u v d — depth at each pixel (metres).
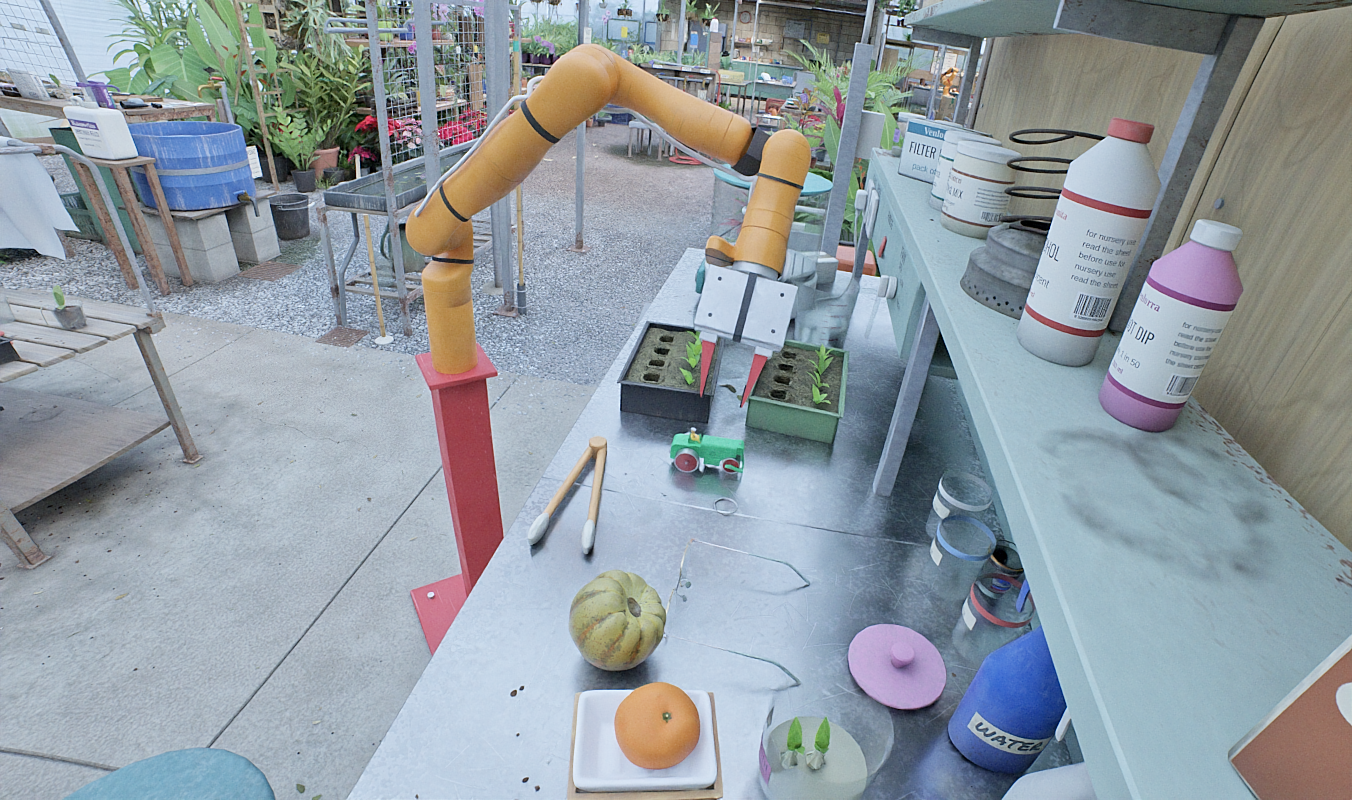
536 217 4.817
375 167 5.467
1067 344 0.506
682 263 1.598
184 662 1.397
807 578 0.727
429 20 2.072
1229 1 0.417
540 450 2.312
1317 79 0.458
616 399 1.018
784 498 0.849
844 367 1.075
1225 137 0.556
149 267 3.196
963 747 0.539
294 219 3.917
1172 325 0.396
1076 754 0.537
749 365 1.164
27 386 2.277
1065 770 0.392
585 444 0.906
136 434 1.848
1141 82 0.718
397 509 1.955
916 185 1.139
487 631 0.614
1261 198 0.497
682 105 0.868
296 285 3.356
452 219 1.028
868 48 1.699
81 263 3.343
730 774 0.515
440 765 0.490
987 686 0.505
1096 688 0.242
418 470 2.132
